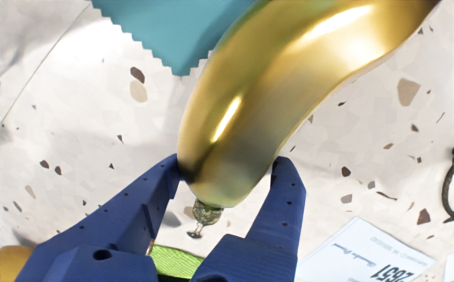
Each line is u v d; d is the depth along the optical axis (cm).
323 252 16.2
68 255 6.2
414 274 17.2
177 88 11.8
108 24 10.6
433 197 13.6
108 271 5.5
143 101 12.3
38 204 16.8
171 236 16.7
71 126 13.3
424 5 6.9
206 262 5.8
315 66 7.2
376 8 6.6
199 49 10.9
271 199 9.5
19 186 16.2
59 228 17.8
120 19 10.1
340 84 7.6
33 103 12.8
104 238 7.8
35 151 14.5
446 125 11.4
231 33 8.0
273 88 7.6
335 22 6.7
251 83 7.5
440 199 13.6
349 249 15.9
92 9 10.3
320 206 14.4
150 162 14.0
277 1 7.2
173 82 11.7
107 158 14.1
